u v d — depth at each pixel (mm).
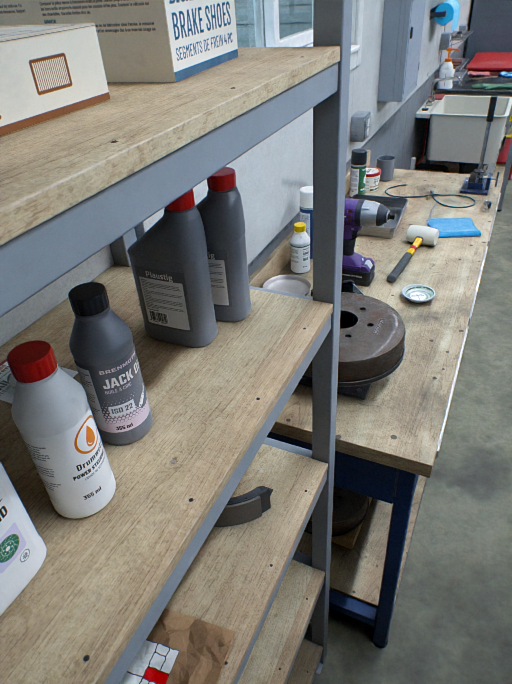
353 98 2170
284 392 703
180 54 490
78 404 470
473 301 1617
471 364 2699
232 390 677
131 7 466
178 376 707
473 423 2364
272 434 1267
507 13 4777
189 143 379
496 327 2946
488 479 2111
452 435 2314
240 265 755
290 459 1070
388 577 1395
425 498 2057
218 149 417
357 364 1126
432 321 1469
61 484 498
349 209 1528
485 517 1972
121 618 447
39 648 431
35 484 571
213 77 500
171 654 775
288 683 1453
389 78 2448
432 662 1582
